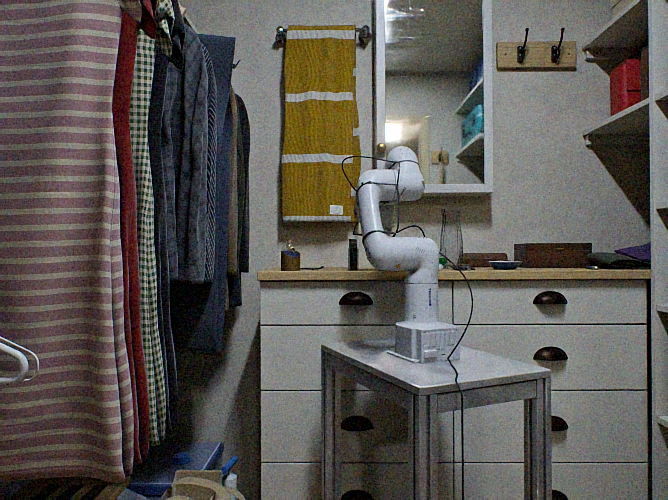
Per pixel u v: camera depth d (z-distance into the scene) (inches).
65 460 32.34
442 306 59.74
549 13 75.50
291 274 59.17
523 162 75.41
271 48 76.06
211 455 69.34
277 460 59.90
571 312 59.52
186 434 75.85
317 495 59.80
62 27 31.37
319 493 59.80
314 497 59.81
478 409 59.60
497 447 59.54
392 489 59.68
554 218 75.29
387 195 49.28
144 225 36.99
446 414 59.65
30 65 31.50
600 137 74.45
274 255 75.84
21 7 31.92
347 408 59.82
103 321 30.96
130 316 34.52
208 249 50.46
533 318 59.58
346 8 75.94
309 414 59.88
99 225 31.44
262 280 59.28
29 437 31.93
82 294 32.37
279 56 76.03
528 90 75.47
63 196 31.42
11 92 31.50
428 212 75.56
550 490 40.93
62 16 31.41
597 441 59.38
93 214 32.12
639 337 59.39
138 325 34.51
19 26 31.83
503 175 75.44
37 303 31.32
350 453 59.78
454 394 37.19
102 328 30.97
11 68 31.65
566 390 59.74
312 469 59.83
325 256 75.73
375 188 48.11
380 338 59.82
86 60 31.44
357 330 59.87
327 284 59.95
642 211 75.11
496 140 75.49
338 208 72.36
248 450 75.70
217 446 72.56
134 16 32.24
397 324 46.79
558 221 75.27
